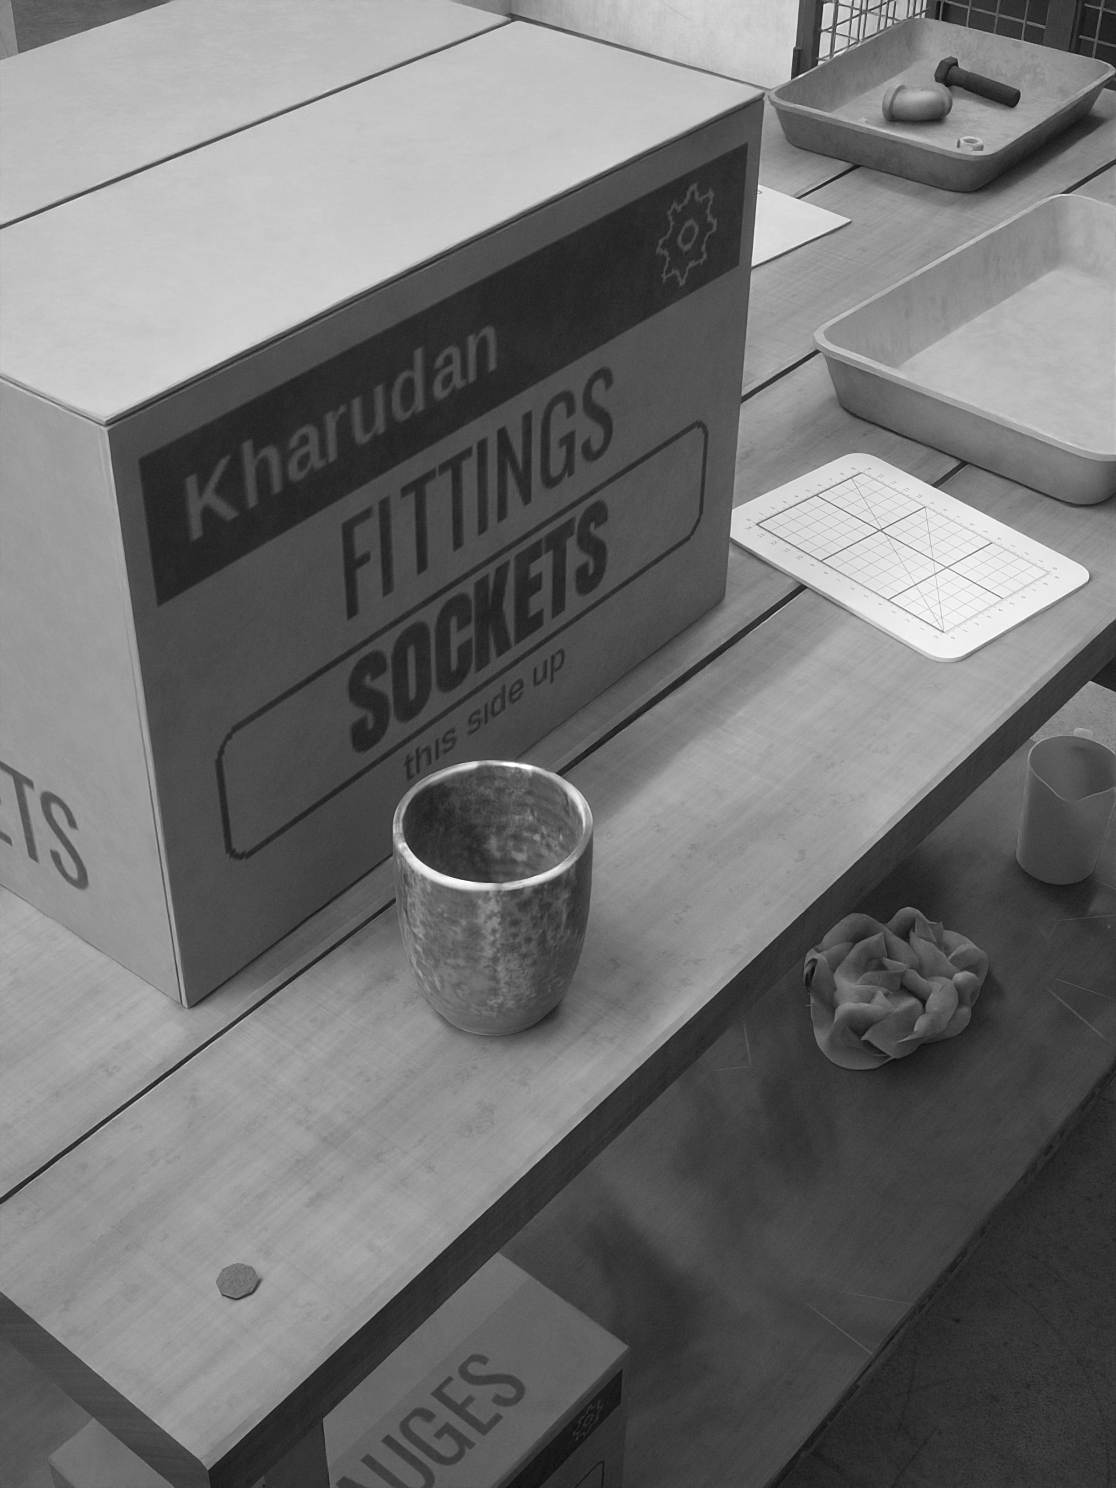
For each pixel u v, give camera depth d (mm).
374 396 777
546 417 879
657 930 888
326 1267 744
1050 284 1397
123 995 852
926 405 1196
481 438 846
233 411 716
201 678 762
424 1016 845
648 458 964
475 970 794
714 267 941
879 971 1782
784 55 3998
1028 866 1893
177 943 820
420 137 863
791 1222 1577
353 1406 1237
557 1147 797
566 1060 827
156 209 800
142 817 786
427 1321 1287
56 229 784
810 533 1140
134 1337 718
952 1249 1558
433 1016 845
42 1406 1434
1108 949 1824
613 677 1025
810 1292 1525
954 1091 1687
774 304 1375
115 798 792
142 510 699
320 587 799
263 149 850
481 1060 826
